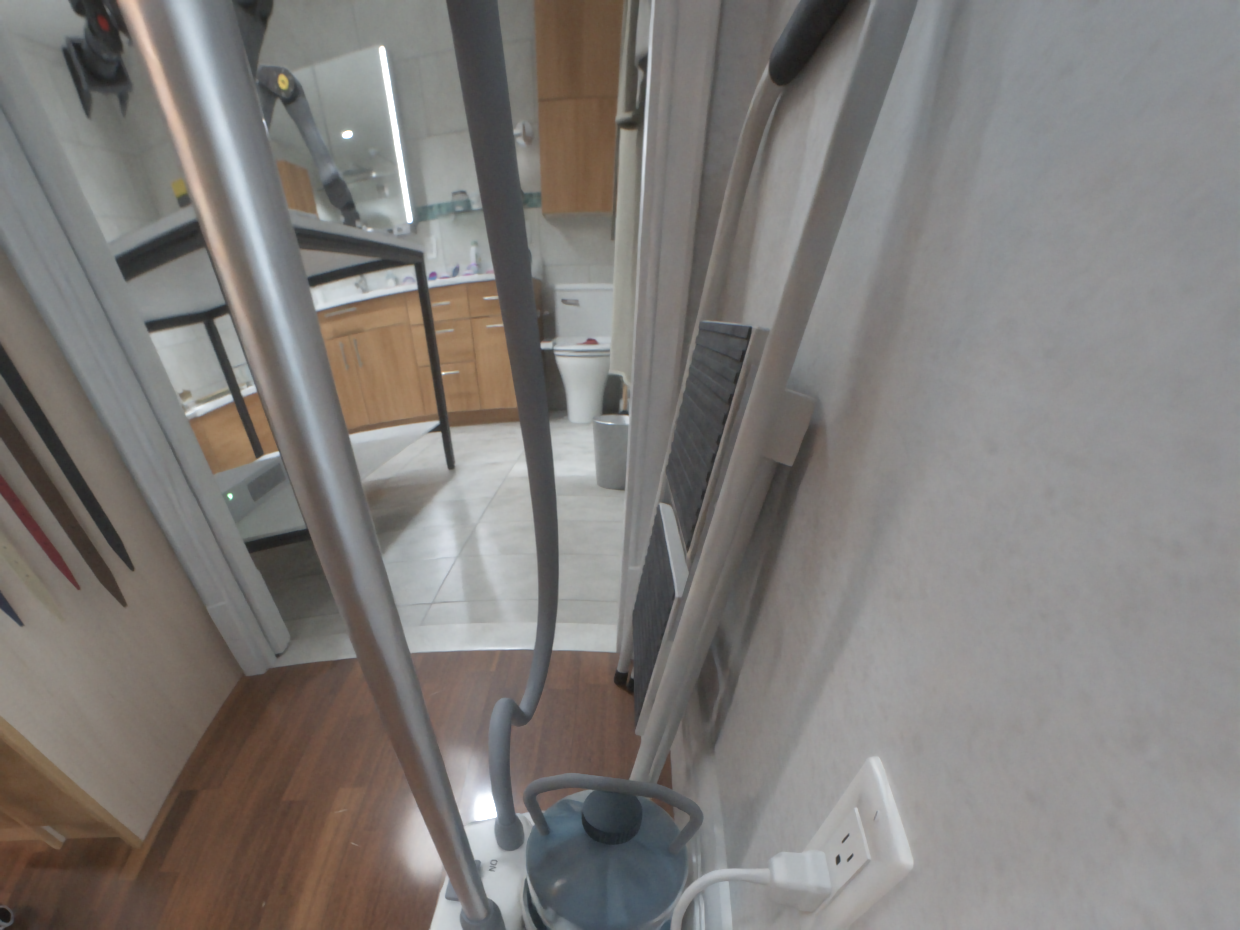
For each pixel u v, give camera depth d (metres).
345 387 1.882
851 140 0.077
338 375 1.810
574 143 0.939
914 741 0.177
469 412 2.128
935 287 0.092
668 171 0.229
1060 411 0.069
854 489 0.192
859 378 0.159
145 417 0.449
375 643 0.181
